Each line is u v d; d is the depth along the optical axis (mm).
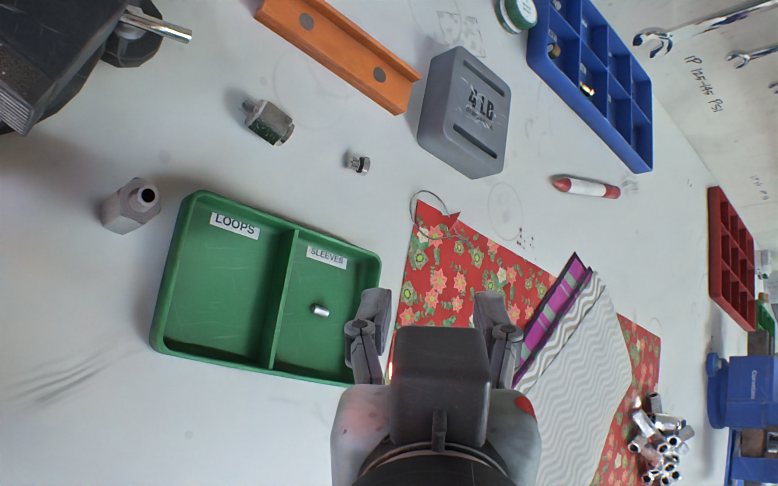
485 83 420
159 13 265
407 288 377
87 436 232
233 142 302
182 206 270
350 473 132
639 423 576
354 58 353
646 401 626
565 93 543
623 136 623
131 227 235
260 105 298
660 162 742
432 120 392
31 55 124
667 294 705
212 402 276
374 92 366
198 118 289
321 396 322
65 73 129
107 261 249
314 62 346
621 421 576
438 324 393
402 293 373
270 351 285
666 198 741
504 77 490
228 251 289
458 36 451
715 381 797
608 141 607
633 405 600
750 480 709
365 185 363
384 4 396
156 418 255
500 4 488
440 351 126
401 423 121
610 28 623
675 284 731
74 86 232
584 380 502
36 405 218
